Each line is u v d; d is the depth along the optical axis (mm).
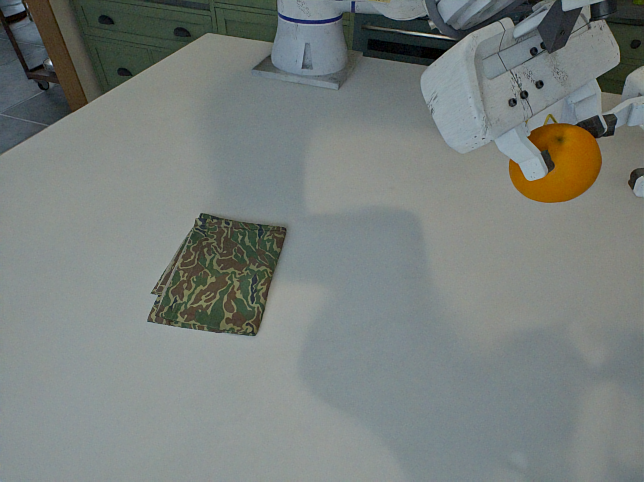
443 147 813
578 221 661
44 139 790
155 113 878
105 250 583
